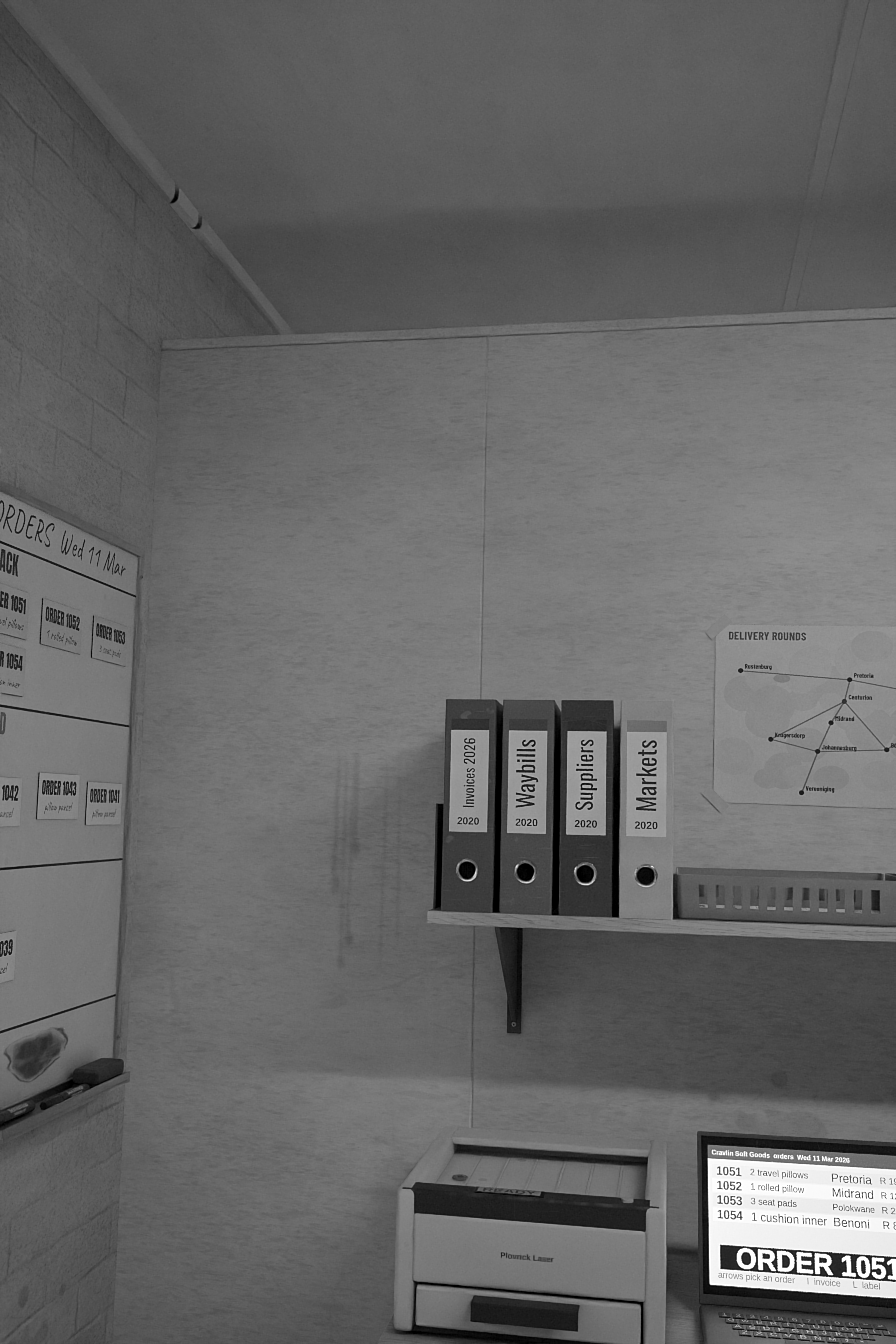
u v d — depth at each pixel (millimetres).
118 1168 2194
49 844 1924
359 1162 2133
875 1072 2007
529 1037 2107
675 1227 2034
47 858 1918
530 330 2239
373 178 2347
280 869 2214
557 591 2183
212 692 2272
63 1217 1997
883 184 2326
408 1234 1690
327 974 2179
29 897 1865
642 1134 2058
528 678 2175
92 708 2064
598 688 2152
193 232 2515
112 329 2159
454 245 2618
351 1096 2148
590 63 1971
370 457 2269
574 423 2210
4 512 1791
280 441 2303
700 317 2188
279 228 2559
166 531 2323
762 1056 2039
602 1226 1650
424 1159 1842
